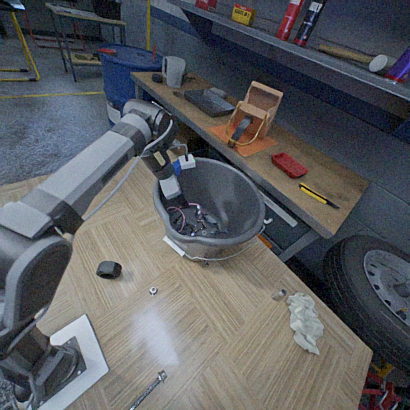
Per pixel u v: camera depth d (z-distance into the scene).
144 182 0.852
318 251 1.371
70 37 4.307
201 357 0.485
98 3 2.540
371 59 0.715
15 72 2.701
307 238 0.770
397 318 0.668
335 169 0.992
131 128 0.289
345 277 0.751
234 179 0.666
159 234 0.694
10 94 2.310
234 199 0.691
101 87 3.002
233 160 0.881
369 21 0.795
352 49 0.865
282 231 0.854
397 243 1.008
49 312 0.477
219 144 0.909
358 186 0.926
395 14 0.740
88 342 0.449
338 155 1.057
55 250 0.187
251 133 1.034
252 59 1.210
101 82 3.126
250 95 0.964
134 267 0.596
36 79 2.648
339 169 1.002
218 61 1.397
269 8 1.039
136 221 0.709
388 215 0.991
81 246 0.603
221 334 0.529
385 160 0.920
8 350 0.196
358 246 0.855
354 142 0.983
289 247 0.856
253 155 0.896
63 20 4.069
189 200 0.760
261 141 1.011
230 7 1.194
